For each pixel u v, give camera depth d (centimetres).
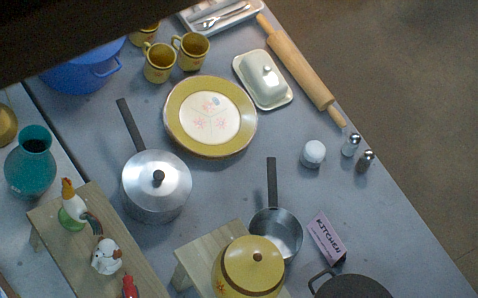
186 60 386.0
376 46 501.3
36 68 93.5
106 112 379.4
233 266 329.4
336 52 496.4
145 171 361.4
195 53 393.6
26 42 89.6
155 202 358.3
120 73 386.3
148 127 379.9
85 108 378.7
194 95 384.7
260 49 397.9
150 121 380.9
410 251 378.4
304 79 392.4
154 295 341.4
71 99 379.1
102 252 331.5
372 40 502.2
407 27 508.3
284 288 347.4
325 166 385.7
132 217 365.2
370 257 374.9
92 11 91.4
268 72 389.3
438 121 491.3
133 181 359.8
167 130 377.4
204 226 369.0
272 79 388.4
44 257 355.4
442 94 497.2
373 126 484.6
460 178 481.7
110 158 372.9
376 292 357.6
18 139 341.6
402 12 511.1
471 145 489.3
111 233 347.0
